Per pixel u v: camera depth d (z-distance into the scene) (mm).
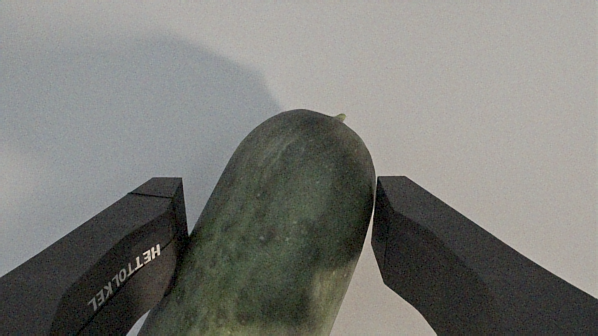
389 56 188
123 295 100
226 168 135
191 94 181
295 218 115
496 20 194
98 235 97
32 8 195
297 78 184
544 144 175
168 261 113
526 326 75
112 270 95
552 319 76
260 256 111
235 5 196
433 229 103
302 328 111
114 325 98
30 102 180
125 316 102
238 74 184
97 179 169
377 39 191
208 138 175
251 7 196
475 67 186
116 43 189
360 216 125
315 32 192
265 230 113
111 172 170
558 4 197
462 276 93
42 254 90
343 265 121
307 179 117
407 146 174
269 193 117
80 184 168
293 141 121
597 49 190
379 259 126
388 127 177
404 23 193
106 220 103
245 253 111
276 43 190
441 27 193
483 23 194
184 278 115
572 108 180
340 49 189
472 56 188
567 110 180
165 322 111
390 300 155
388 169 171
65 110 178
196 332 105
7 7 195
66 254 91
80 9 195
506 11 196
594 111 180
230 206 119
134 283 104
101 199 166
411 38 191
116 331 99
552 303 80
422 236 105
